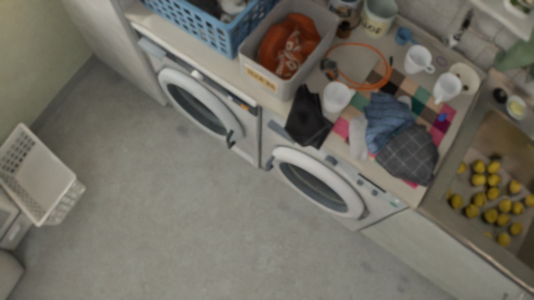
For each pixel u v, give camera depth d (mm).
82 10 1586
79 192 1992
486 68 1281
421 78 1259
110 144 2142
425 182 1106
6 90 1756
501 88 1244
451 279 1543
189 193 2052
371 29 1265
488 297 1413
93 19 1592
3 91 1739
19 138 1969
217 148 2131
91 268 1921
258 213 2018
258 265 1933
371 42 1303
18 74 1776
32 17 1643
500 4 814
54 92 2118
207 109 1956
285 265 1933
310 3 1193
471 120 1211
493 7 810
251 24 1197
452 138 1191
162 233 1985
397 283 1894
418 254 1557
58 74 2062
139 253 1951
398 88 1246
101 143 2144
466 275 1377
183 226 1997
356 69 1269
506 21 802
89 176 2082
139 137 2154
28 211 1788
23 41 1681
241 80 1256
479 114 1218
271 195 2048
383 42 1304
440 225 1106
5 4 1441
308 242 1969
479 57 1265
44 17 1715
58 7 1760
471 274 1331
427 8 1256
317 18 1234
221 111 1502
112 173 2088
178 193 2053
